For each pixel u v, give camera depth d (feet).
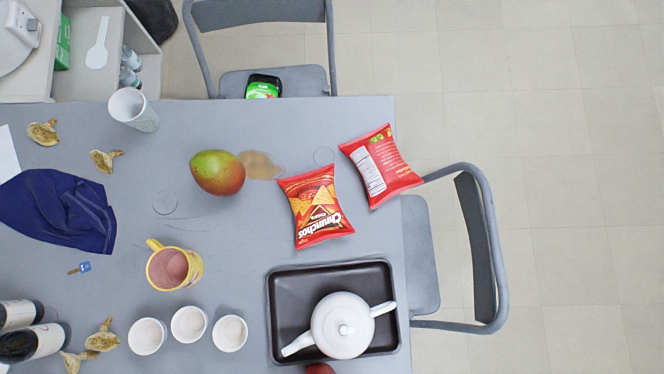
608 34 6.118
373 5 6.226
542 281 5.332
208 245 3.024
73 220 2.924
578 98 5.894
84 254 3.009
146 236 3.038
